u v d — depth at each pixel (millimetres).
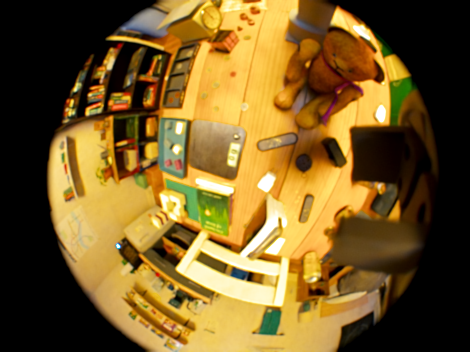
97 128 496
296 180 313
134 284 789
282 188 333
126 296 514
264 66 222
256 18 136
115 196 1019
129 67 491
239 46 205
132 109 763
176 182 430
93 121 451
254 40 188
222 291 308
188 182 417
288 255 428
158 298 810
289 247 409
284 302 1128
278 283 339
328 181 288
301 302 1063
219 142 313
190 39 194
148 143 1210
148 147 1233
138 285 818
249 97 266
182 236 1557
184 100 307
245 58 221
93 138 530
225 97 280
